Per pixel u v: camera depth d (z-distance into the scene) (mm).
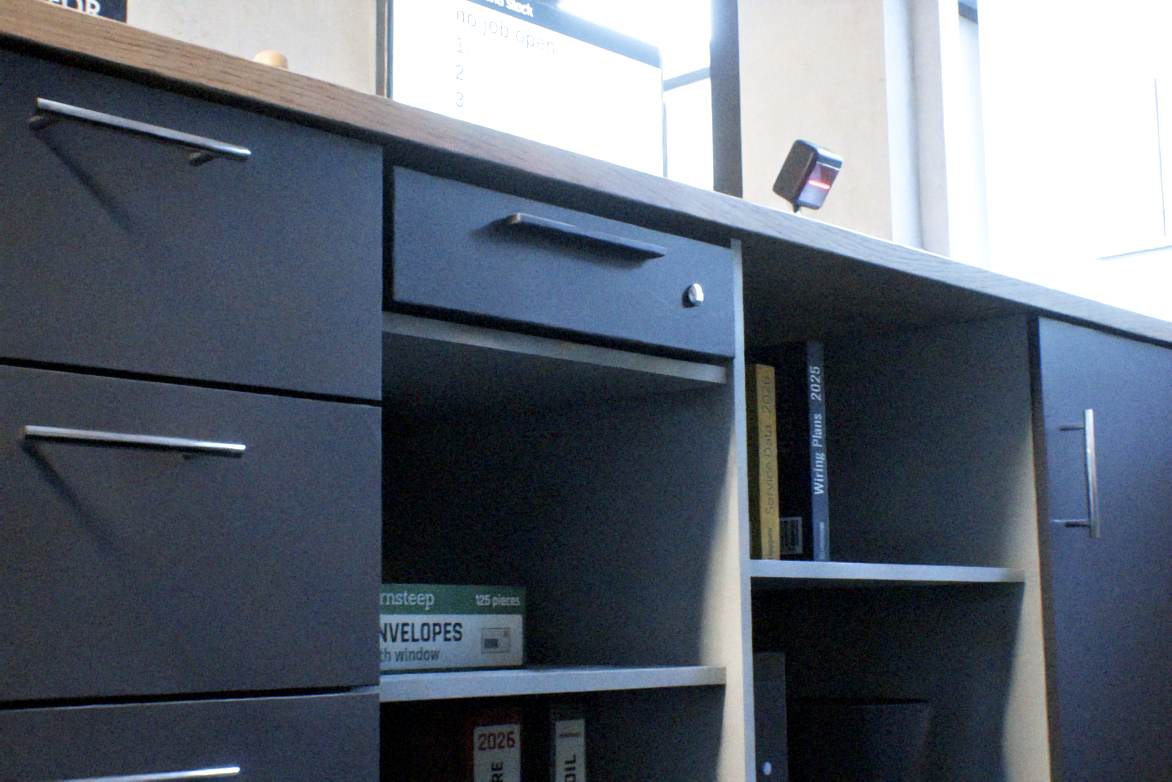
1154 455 2370
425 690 1392
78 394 1146
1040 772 2100
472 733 1554
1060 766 2084
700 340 1656
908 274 1927
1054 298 2176
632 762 1758
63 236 1151
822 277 1938
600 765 1789
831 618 2343
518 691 1469
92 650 1132
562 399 1816
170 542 1186
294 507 1268
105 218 1176
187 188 1229
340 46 4179
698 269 1666
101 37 1176
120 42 1187
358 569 1306
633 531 1788
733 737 1668
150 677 1162
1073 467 2189
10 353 1112
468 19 2200
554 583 1864
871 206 3119
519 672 1540
